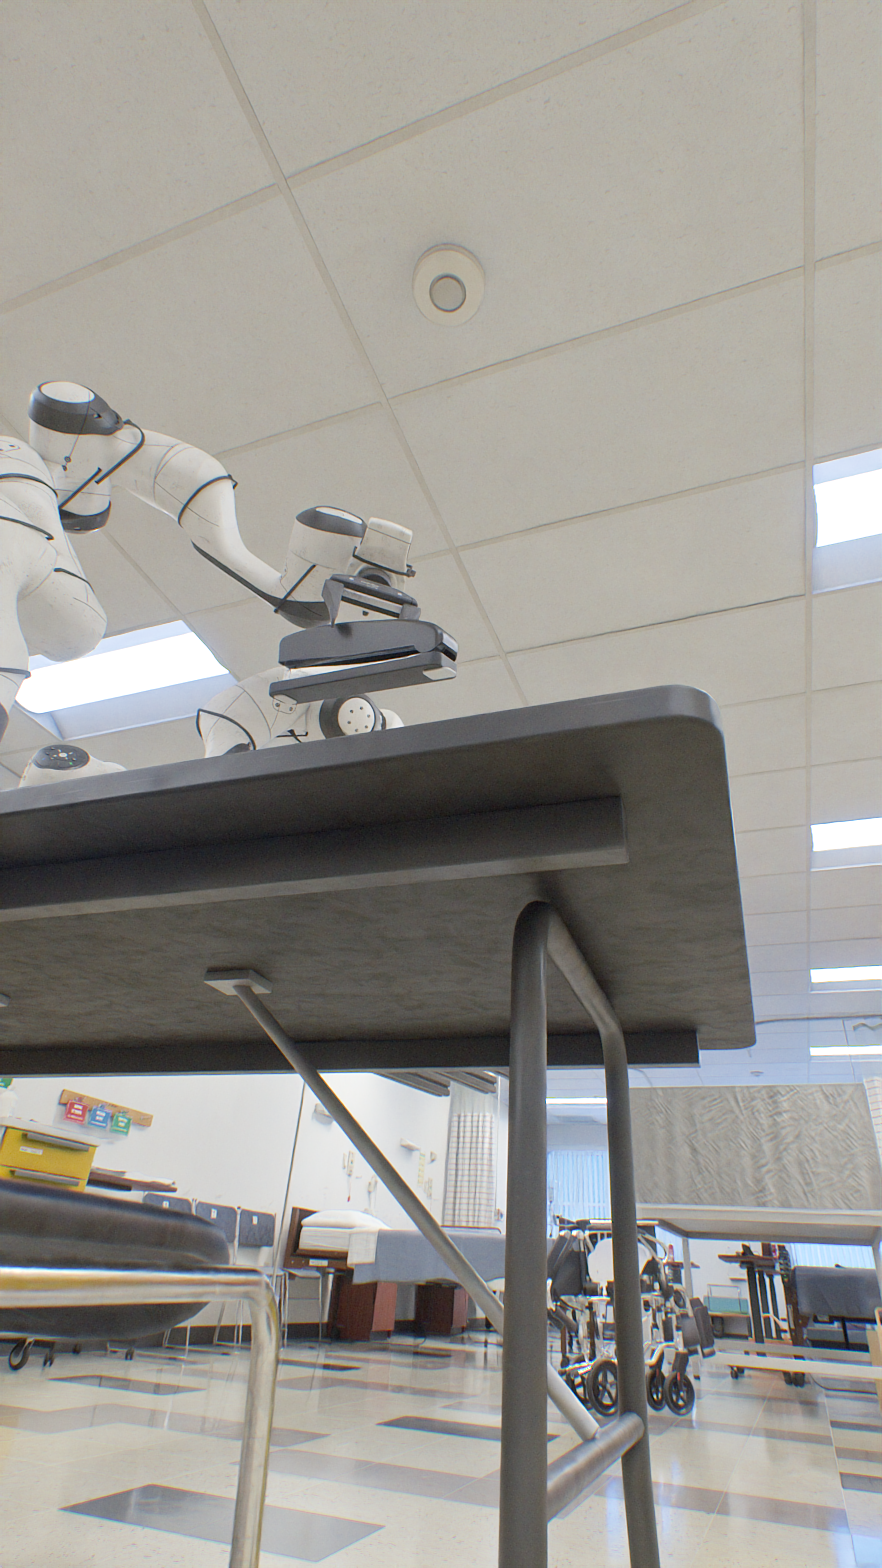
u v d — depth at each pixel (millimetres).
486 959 813
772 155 1847
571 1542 1627
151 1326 358
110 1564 1336
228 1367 4073
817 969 6251
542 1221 493
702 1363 3688
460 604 3129
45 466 1092
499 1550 415
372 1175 7620
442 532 2830
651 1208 4340
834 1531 1845
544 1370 454
